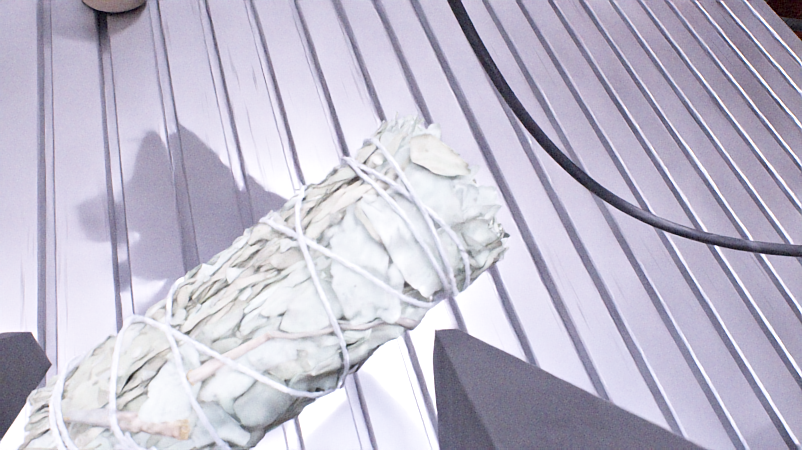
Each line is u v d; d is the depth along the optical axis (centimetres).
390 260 9.9
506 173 46.1
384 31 52.5
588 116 53.0
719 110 57.0
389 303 9.7
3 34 42.6
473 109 49.3
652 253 44.8
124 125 40.5
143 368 9.5
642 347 39.9
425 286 10.2
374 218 9.7
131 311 34.7
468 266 10.5
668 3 66.8
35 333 31.7
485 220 9.9
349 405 33.3
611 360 38.8
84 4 46.1
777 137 57.0
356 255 9.7
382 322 10.1
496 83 17.8
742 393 39.6
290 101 45.2
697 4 67.8
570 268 42.3
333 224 10.1
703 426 37.6
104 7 45.1
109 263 34.8
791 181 53.4
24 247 34.2
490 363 7.9
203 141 41.3
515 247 42.2
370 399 33.8
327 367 10.1
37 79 41.1
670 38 62.5
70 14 45.1
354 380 35.4
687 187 49.8
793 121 59.3
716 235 18.0
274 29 49.3
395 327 10.6
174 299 10.0
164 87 44.7
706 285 44.2
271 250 9.8
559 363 37.8
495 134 48.3
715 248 46.8
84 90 41.4
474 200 10.1
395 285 9.9
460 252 10.3
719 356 40.9
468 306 38.6
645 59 59.1
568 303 40.5
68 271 34.0
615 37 60.1
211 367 9.4
